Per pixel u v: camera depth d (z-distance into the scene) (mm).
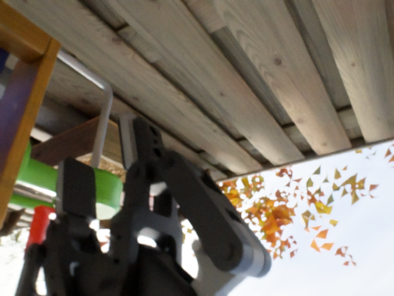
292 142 1148
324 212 3222
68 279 131
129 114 168
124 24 720
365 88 875
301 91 886
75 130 978
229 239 101
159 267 115
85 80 841
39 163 465
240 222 120
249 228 122
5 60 472
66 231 154
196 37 715
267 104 992
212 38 733
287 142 1142
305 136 1105
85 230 166
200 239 107
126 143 154
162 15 662
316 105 945
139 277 115
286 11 654
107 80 867
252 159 1264
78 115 1010
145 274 114
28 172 445
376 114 986
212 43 730
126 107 954
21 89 469
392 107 953
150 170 140
